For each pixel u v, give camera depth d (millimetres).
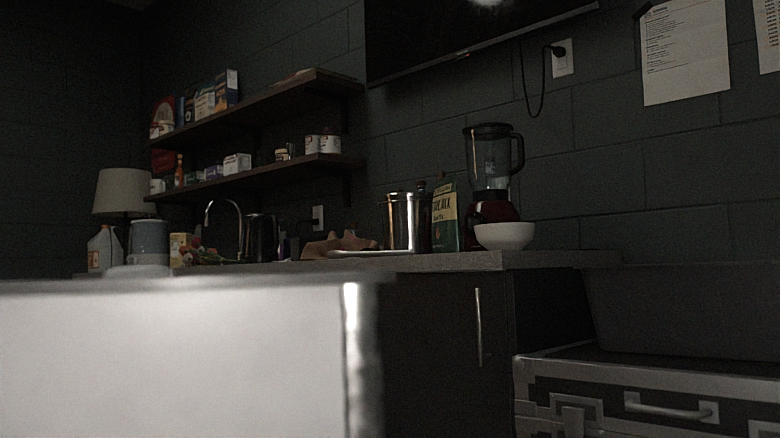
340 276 447
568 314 1412
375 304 467
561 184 1813
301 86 2371
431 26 2095
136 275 818
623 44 1693
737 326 989
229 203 3190
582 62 1780
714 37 1521
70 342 393
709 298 1014
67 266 3635
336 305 460
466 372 1326
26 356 383
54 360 389
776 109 1422
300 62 2786
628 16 1686
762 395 836
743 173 1466
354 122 2499
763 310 961
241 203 3105
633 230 1653
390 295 1503
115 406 399
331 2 2640
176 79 3698
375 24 2300
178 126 3197
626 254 1664
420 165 2226
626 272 1105
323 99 2559
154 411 407
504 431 1251
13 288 371
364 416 453
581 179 1768
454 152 2113
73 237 3673
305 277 438
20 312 384
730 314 994
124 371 403
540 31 1886
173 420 411
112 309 404
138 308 410
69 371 391
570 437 1023
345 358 455
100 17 3904
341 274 448
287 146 2480
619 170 1687
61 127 3676
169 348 414
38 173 3561
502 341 1263
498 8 1895
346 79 2442
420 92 2240
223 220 3228
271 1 2979
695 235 1539
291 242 1911
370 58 2313
